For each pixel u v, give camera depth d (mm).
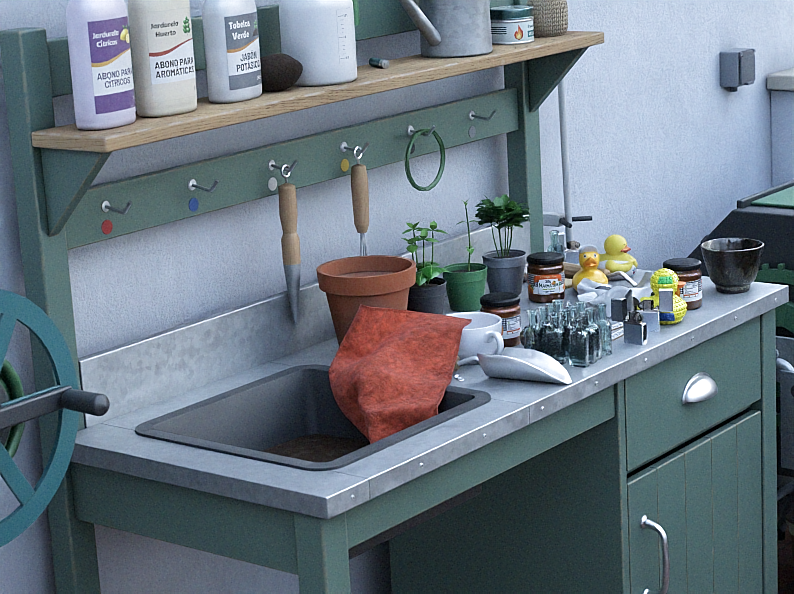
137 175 2871
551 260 3349
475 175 3632
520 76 3589
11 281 2764
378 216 3414
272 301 3093
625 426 3061
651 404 3115
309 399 3042
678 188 4237
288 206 3062
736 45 4377
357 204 3209
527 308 3345
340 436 3024
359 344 3016
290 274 3091
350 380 2931
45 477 2568
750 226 3882
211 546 2633
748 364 3366
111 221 2818
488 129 3539
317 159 3168
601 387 2941
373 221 3404
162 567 3072
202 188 2927
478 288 3336
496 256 3483
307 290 3158
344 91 2949
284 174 3108
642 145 4098
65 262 2737
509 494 3211
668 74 4152
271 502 2509
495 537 3250
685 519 3248
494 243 3564
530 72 3591
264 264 3188
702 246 3368
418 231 3510
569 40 3424
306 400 3040
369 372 2916
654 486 3150
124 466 2675
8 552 2813
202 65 2933
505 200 3446
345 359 3015
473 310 3347
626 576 3109
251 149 3053
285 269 3092
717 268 3345
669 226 4224
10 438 2542
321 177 3181
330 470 2550
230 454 2638
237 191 3024
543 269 3353
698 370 3226
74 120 2826
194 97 2760
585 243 3961
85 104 2621
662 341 3085
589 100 3916
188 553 3116
